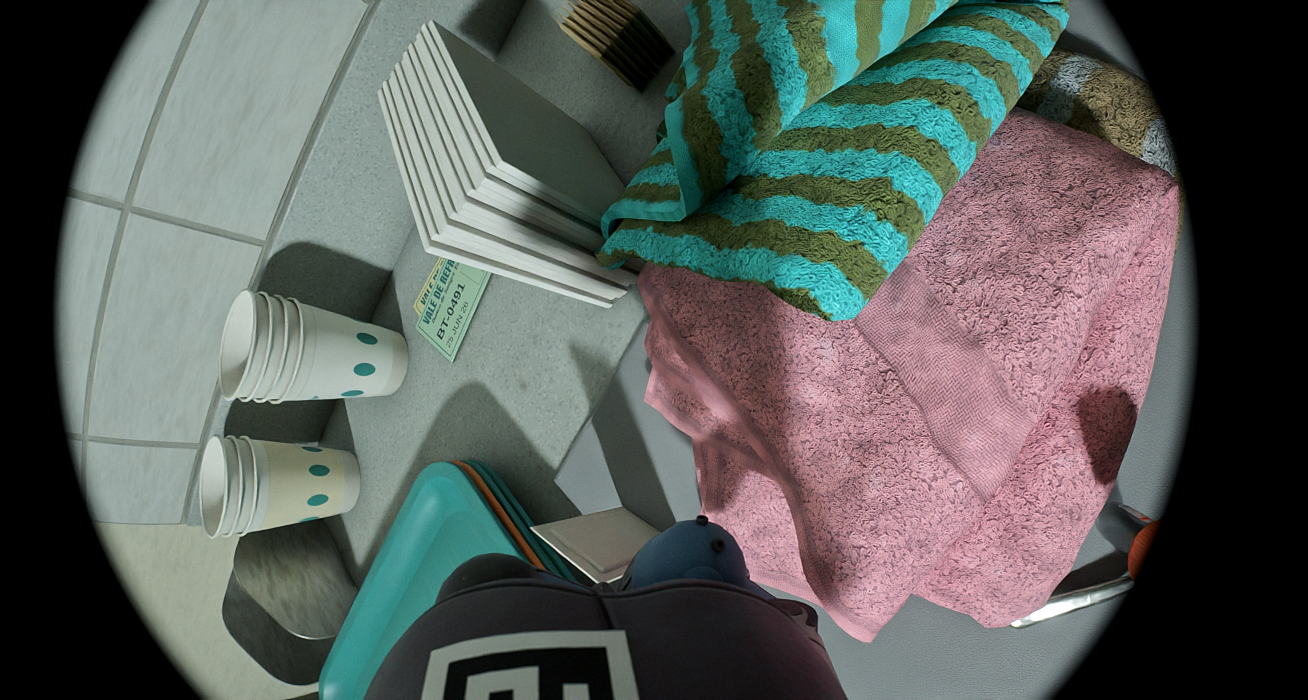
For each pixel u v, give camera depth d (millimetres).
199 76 281
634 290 277
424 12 348
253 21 287
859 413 143
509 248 207
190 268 332
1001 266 118
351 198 381
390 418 396
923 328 131
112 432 334
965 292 125
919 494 125
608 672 52
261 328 300
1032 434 125
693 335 182
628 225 189
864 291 122
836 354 149
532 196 195
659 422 248
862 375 143
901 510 128
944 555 146
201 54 275
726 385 177
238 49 289
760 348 167
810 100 143
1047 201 115
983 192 128
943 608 165
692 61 193
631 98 304
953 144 122
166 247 314
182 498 402
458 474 275
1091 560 141
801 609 125
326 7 313
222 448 328
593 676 52
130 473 357
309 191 357
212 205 324
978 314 121
